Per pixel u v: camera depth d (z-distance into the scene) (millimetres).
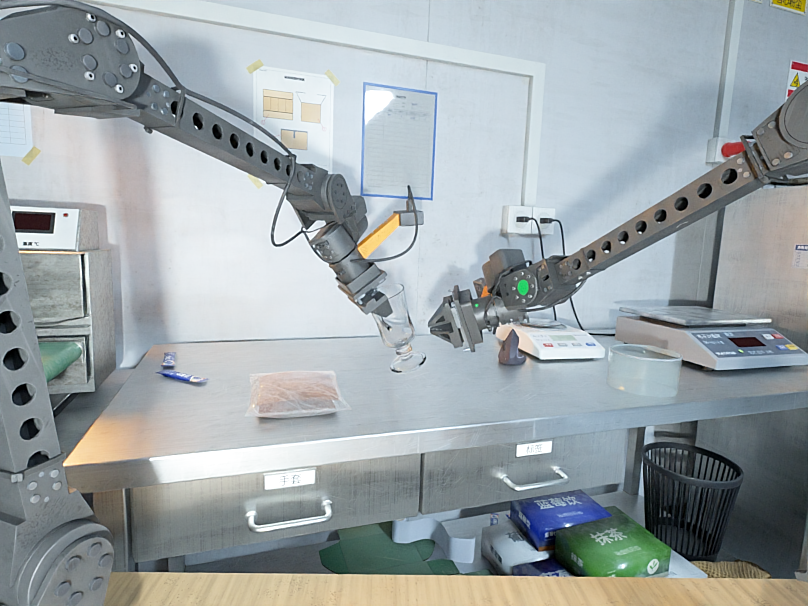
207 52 1186
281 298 1328
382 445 704
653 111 1649
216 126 519
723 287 1571
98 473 585
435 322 841
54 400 865
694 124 1715
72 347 817
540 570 1186
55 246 880
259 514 689
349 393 875
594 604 553
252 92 1232
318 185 693
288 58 1248
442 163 1426
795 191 1366
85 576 368
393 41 1305
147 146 1172
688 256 1793
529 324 1292
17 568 343
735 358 1114
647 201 1695
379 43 1294
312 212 759
